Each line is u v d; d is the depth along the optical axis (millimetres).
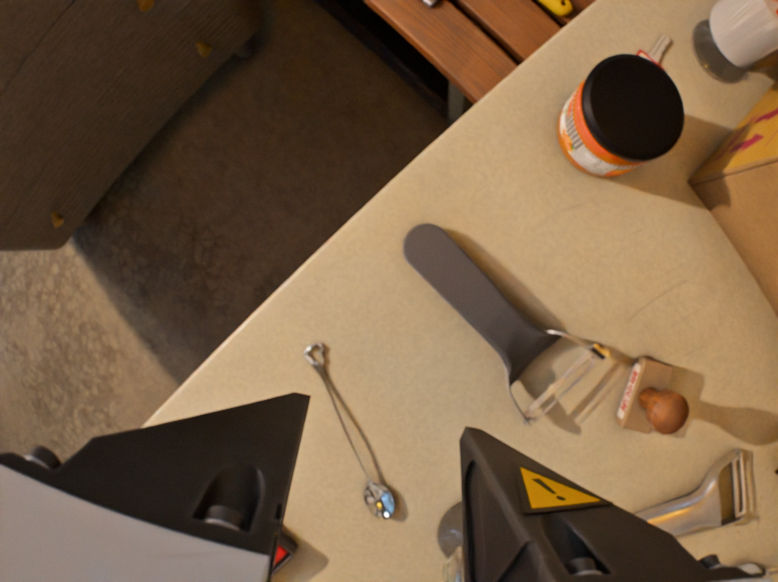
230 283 1148
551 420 354
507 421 358
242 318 1151
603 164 294
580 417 351
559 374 351
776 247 268
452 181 351
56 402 1240
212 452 77
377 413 368
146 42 754
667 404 281
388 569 377
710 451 340
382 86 1077
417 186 354
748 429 334
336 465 375
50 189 862
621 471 350
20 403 1261
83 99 745
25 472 53
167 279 1167
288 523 384
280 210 1123
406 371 364
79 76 691
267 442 86
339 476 375
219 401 383
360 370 367
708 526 343
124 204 1169
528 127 341
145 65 804
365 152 1092
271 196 1123
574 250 344
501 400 357
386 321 363
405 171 354
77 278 1201
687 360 338
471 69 640
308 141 1105
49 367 1234
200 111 1130
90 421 1227
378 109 1082
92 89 743
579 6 614
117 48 710
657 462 346
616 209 338
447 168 350
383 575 378
